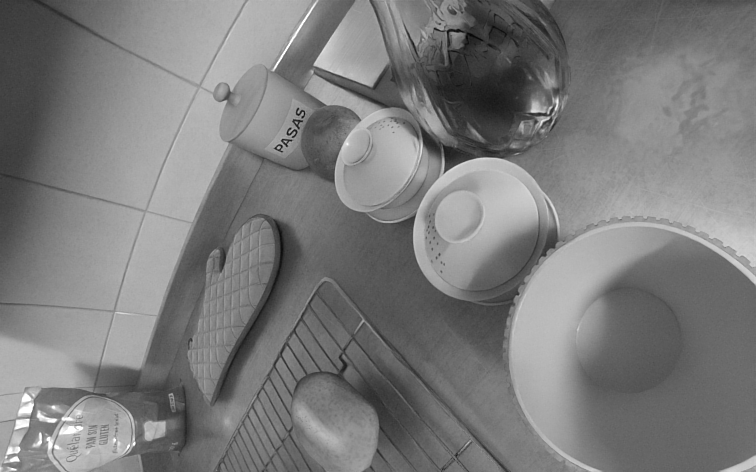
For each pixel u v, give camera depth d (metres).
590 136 0.233
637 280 0.180
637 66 0.215
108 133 0.371
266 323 0.436
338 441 0.250
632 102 0.215
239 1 0.376
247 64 0.433
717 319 0.123
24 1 0.276
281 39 0.439
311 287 0.393
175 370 0.615
